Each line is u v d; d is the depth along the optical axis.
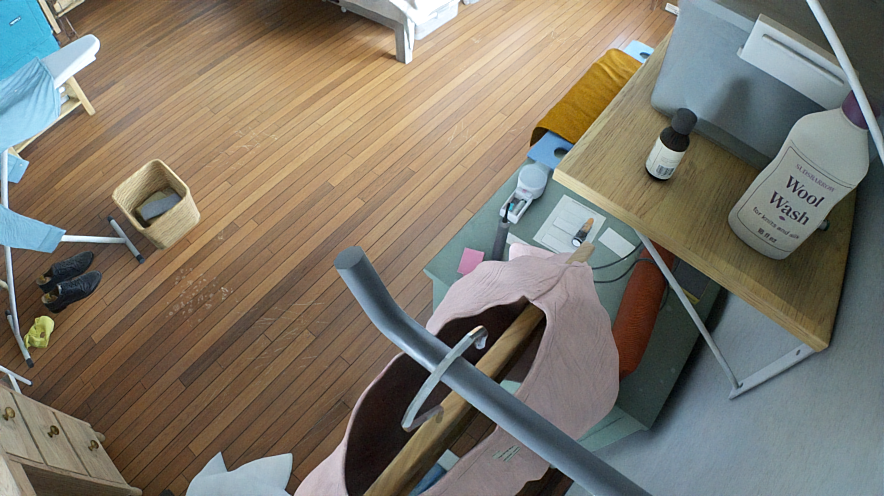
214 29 2.918
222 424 1.525
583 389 0.308
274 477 1.100
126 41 2.934
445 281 0.939
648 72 0.625
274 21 2.923
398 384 0.436
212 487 0.995
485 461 0.255
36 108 1.184
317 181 2.128
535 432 0.150
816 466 0.295
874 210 0.433
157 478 1.405
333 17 2.913
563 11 2.933
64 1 3.087
